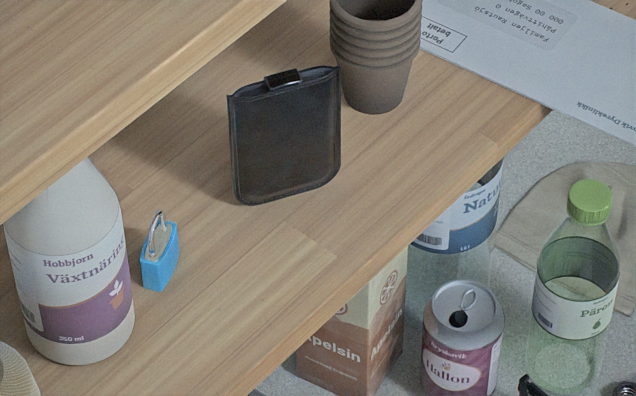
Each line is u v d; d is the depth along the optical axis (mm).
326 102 1132
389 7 1219
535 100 1246
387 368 1539
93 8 877
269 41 1290
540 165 1705
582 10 1304
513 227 1651
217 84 1262
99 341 1088
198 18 871
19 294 1075
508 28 1292
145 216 1183
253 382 1112
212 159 1216
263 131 1130
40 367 1105
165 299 1138
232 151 1140
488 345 1448
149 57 854
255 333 1120
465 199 1440
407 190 1196
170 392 1091
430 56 1278
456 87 1258
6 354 1028
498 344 1464
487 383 1492
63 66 851
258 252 1162
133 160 1216
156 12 874
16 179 806
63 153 824
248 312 1130
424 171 1206
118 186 1201
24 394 1017
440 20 1298
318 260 1157
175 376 1099
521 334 1575
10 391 1012
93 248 1026
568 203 1388
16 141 820
